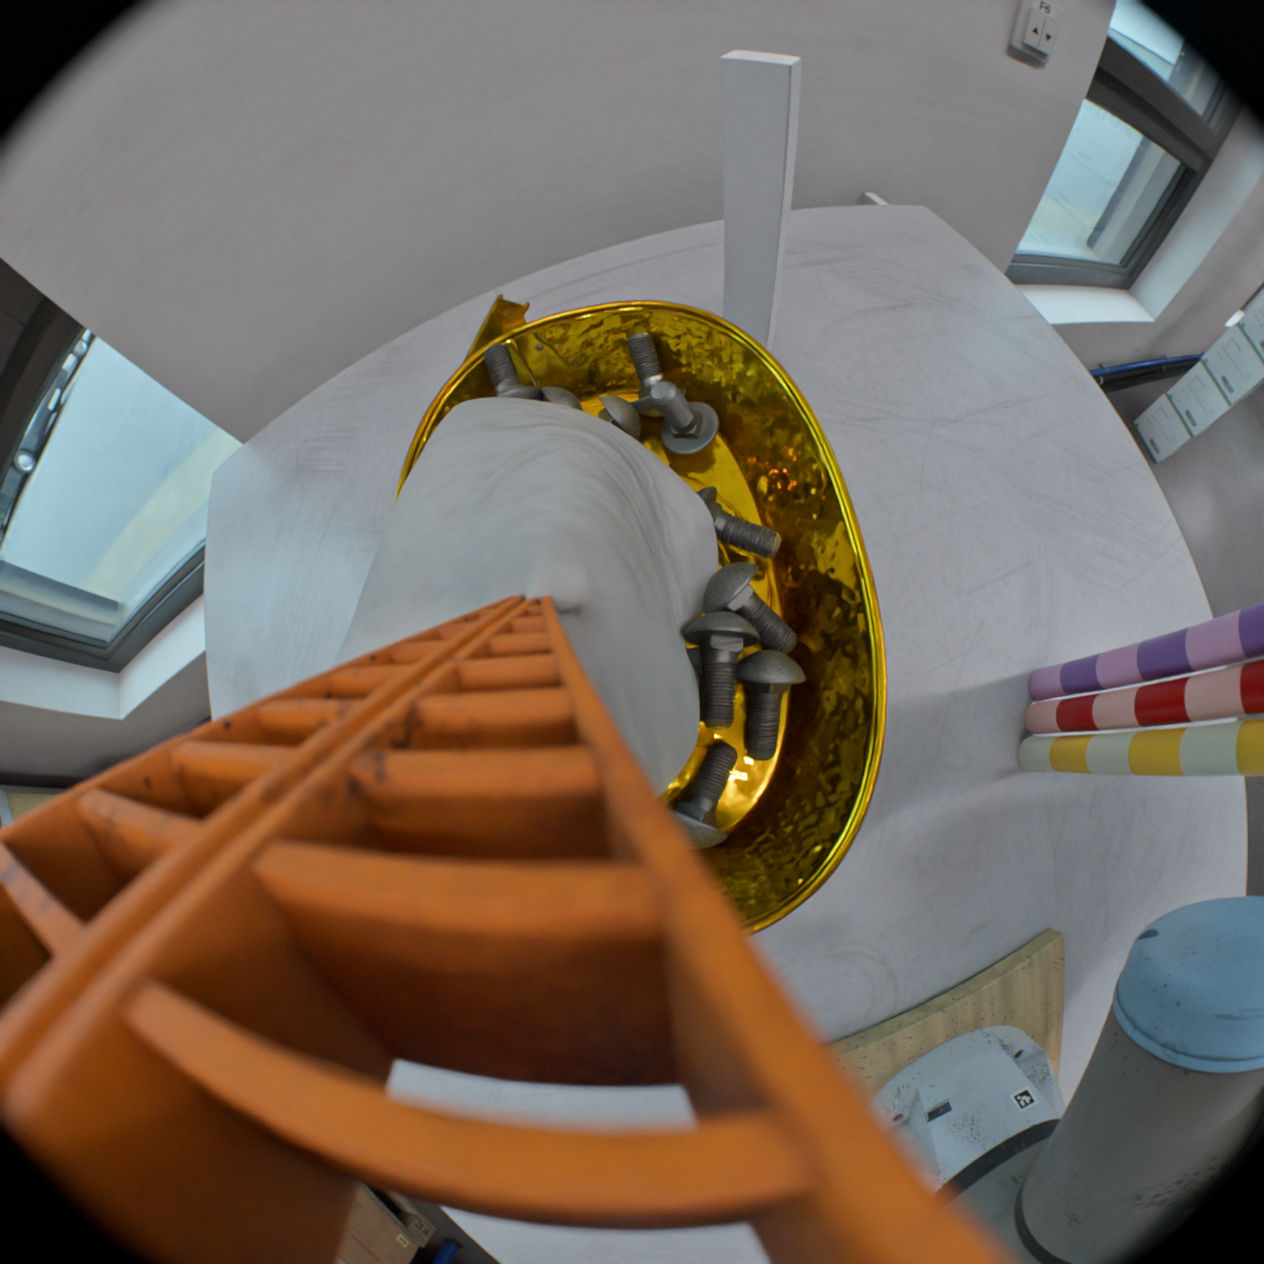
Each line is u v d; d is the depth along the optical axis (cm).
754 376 20.9
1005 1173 5.7
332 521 28.8
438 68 14.5
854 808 15.8
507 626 7.7
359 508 28.7
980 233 41.1
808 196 35.8
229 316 25.8
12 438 18.3
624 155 28.1
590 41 15.7
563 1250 14.4
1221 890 13.4
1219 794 15.8
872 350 26.5
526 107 20.8
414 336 32.0
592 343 23.2
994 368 25.3
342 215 23.7
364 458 29.6
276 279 25.7
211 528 31.4
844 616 18.4
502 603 10.0
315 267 27.0
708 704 18.4
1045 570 22.2
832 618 19.0
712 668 18.8
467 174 25.4
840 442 25.4
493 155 24.5
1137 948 6.3
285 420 32.5
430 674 5.1
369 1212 57.0
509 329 22.5
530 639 6.6
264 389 35.8
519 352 22.9
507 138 23.3
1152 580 20.6
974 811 20.3
